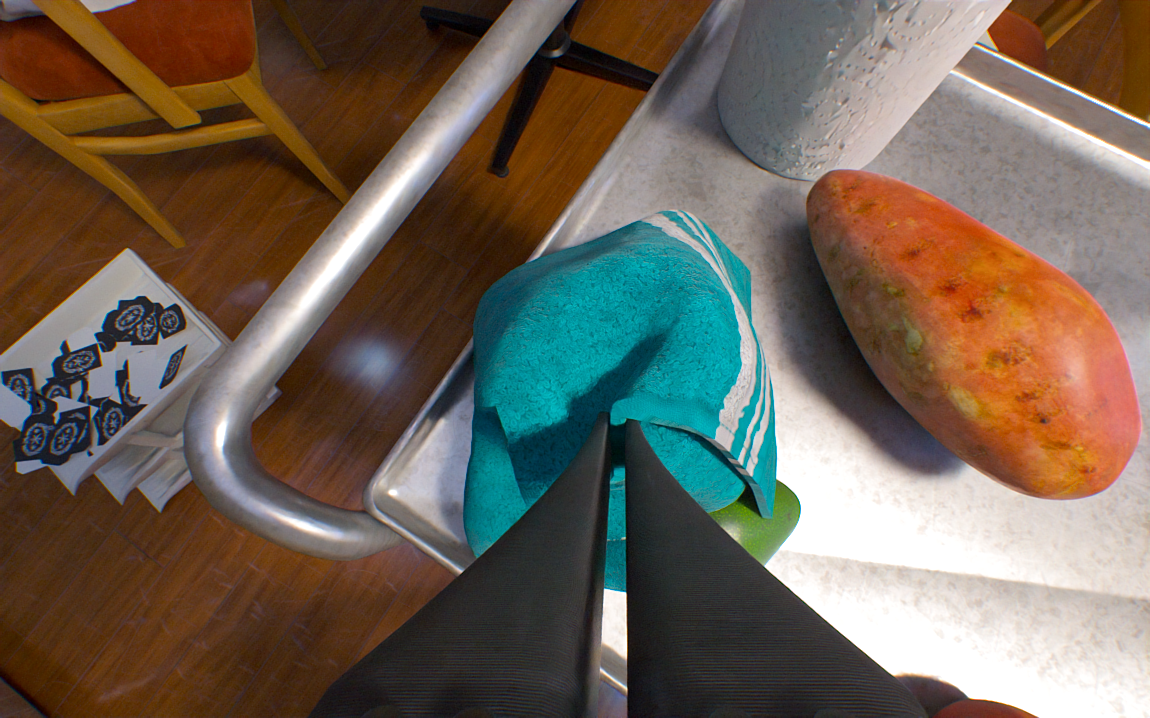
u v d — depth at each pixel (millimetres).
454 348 1161
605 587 235
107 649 1030
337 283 226
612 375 155
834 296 268
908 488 266
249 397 216
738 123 297
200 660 1023
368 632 1030
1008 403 203
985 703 219
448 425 277
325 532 222
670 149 313
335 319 1181
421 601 1042
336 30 1363
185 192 1260
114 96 837
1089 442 195
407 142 233
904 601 254
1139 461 267
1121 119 295
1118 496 264
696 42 315
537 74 1248
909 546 259
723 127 316
